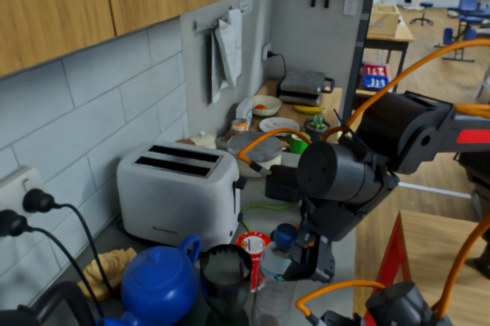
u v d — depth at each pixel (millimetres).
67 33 250
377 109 374
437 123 356
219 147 1185
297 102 1910
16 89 555
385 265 973
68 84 661
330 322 394
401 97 373
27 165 600
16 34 212
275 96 2036
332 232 423
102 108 765
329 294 689
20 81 560
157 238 768
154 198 712
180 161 742
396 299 359
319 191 351
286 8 2123
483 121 396
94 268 666
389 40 3258
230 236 776
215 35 1194
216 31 1181
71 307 487
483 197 569
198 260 757
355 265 1900
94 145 761
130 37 819
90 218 790
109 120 796
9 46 209
